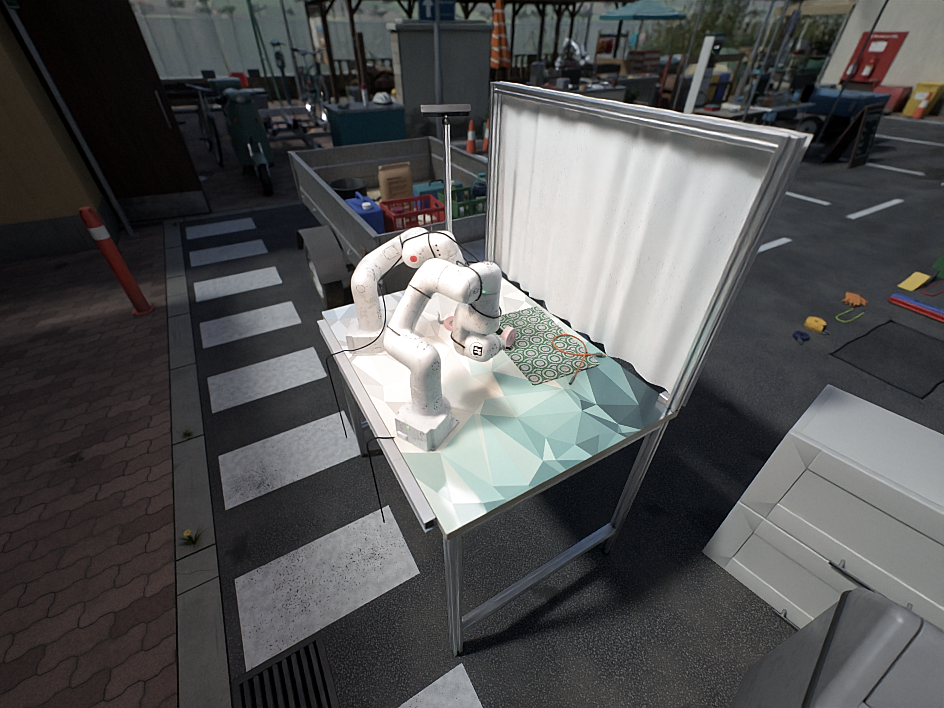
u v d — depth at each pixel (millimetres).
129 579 1684
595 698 1397
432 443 1101
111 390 2532
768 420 2376
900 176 6122
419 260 1219
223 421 2341
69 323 3081
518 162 1546
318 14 9528
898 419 1349
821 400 1413
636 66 14114
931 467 1205
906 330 3081
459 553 1034
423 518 956
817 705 872
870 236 4427
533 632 1542
